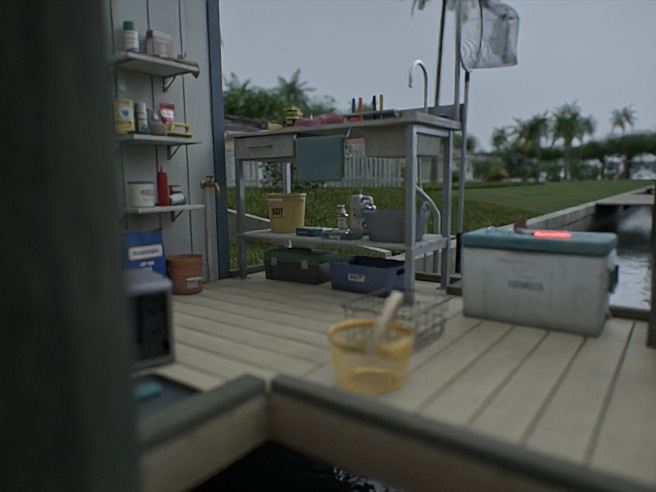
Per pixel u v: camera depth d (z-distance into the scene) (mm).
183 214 2802
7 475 627
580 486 917
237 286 2829
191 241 2872
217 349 1768
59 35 585
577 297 1865
